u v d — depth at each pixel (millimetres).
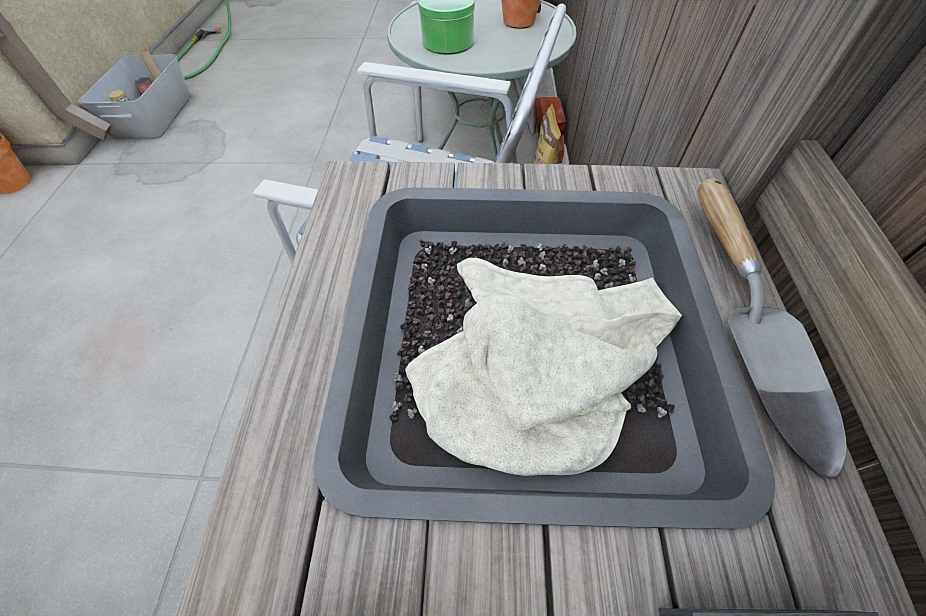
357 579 289
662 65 898
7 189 1813
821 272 393
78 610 969
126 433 1215
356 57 2469
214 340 1391
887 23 329
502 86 1086
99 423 1232
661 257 479
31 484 1133
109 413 1250
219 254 1604
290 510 315
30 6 1670
